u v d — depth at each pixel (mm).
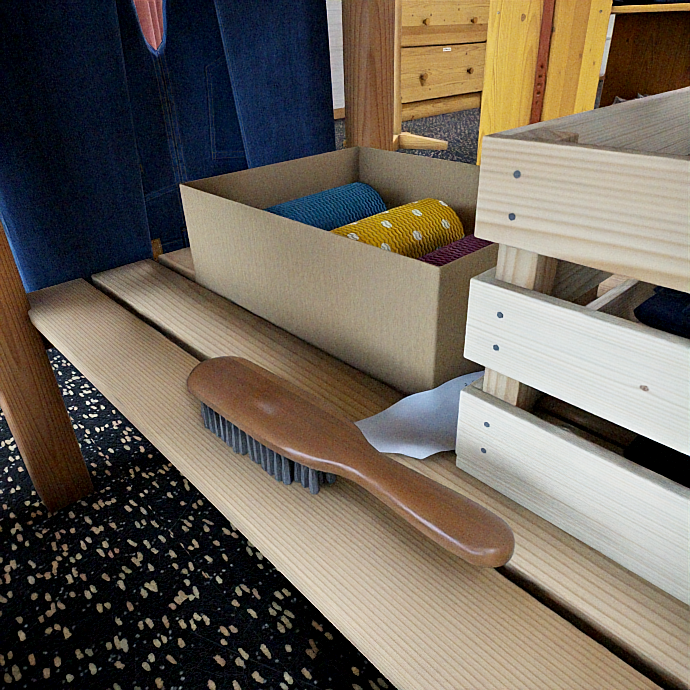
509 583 278
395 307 396
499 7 1703
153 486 713
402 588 278
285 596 569
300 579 288
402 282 382
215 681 497
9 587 588
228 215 520
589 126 300
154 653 521
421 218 558
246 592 574
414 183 674
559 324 258
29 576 600
